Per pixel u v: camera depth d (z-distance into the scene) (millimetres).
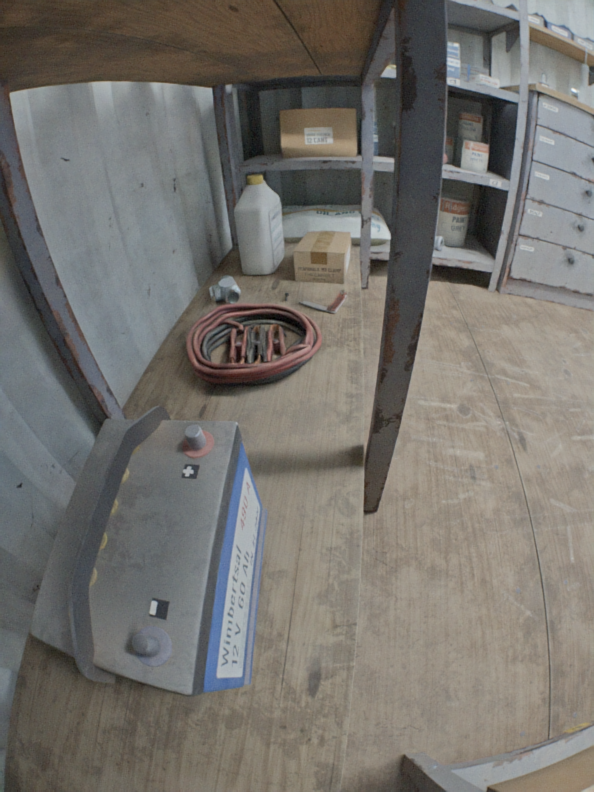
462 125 1011
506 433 779
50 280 365
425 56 157
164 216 759
